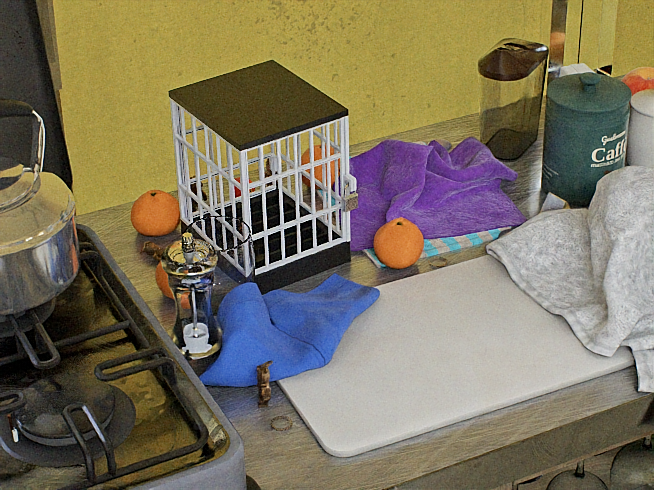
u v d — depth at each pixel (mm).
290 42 1894
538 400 1471
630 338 1519
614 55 2159
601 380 1496
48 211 1416
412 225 1659
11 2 1614
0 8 1610
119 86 1813
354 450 1402
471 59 2046
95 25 1759
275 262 1638
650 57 2192
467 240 1718
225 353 1473
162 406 1371
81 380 1371
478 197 1794
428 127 1964
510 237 1663
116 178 1876
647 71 1946
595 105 1718
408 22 1968
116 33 1778
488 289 1623
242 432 1440
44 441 1315
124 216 1788
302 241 1681
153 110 1851
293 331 1539
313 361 1494
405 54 1991
